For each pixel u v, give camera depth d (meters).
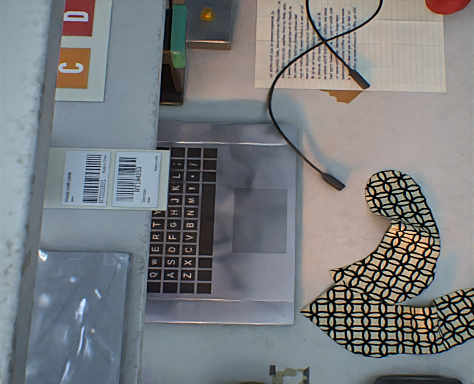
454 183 0.906
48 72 0.205
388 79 0.939
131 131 0.517
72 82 0.524
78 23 0.536
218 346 0.847
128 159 0.510
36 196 0.198
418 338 0.840
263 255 0.862
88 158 0.510
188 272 0.854
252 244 0.865
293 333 0.853
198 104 0.924
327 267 0.874
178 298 0.847
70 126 0.517
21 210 0.189
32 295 0.198
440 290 0.870
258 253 0.863
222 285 0.852
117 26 0.538
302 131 0.918
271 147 0.897
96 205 0.501
